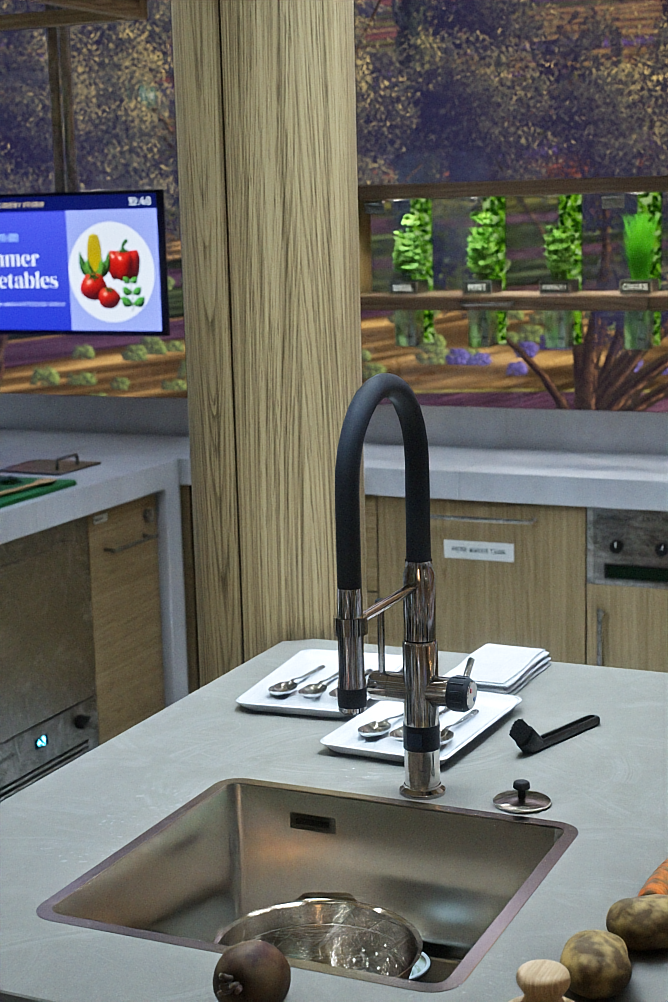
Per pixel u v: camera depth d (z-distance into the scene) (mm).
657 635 4214
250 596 2770
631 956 1586
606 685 2469
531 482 4271
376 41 4679
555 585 4308
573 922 1664
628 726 2275
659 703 2375
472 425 4756
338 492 1773
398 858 2014
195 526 2848
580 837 1884
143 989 1545
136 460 4687
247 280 2671
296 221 2658
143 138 5054
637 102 4398
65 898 1755
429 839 1991
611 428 4582
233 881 2112
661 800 1993
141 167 5075
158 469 4609
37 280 4987
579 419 4617
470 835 1966
